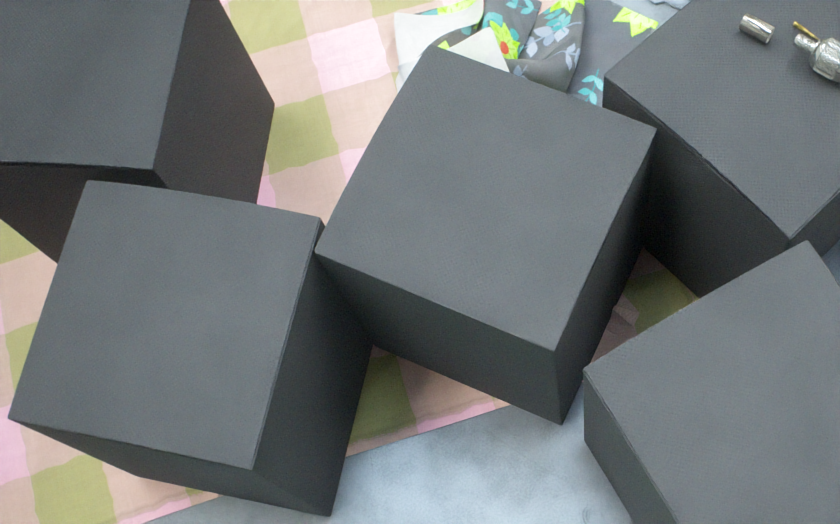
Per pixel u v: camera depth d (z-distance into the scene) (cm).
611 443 40.6
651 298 50.4
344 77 54.0
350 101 53.6
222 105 46.1
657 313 50.2
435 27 54.4
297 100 53.6
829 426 36.4
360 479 48.3
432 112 39.7
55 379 37.0
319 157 52.7
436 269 38.1
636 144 39.4
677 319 37.5
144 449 36.9
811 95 39.9
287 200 52.1
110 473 48.3
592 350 48.3
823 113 39.7
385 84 53.8
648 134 39.6
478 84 40.2
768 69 40.2
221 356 37.1
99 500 48.0
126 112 40.0
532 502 48.0
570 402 48.2
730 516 35.7
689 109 39.6
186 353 37.1
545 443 48.7
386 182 38.9
